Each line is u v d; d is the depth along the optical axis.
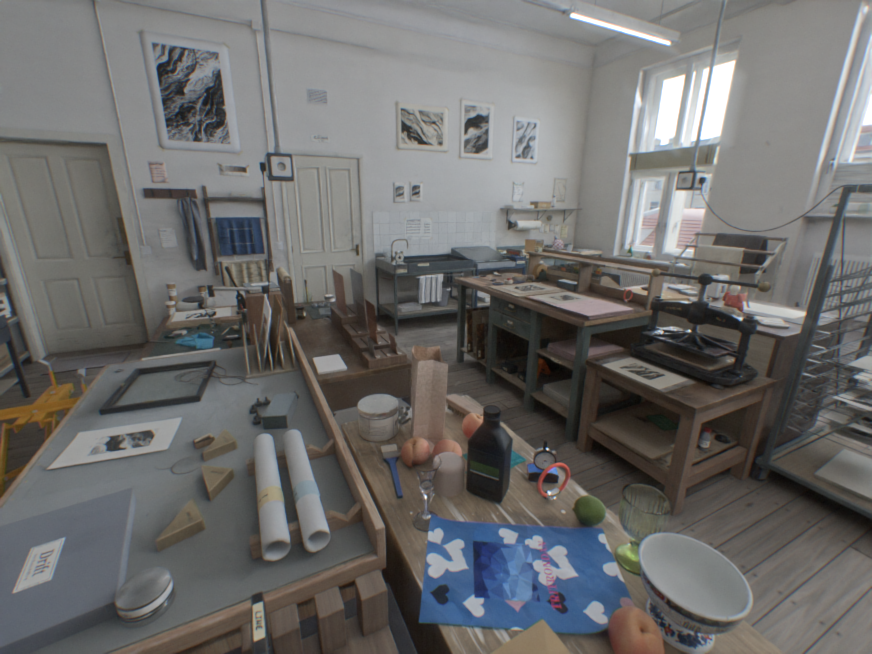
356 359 2.194
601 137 6.162
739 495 2.260
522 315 3.065
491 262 5.417
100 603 0.667
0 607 0.659
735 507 2.169
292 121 4.532
